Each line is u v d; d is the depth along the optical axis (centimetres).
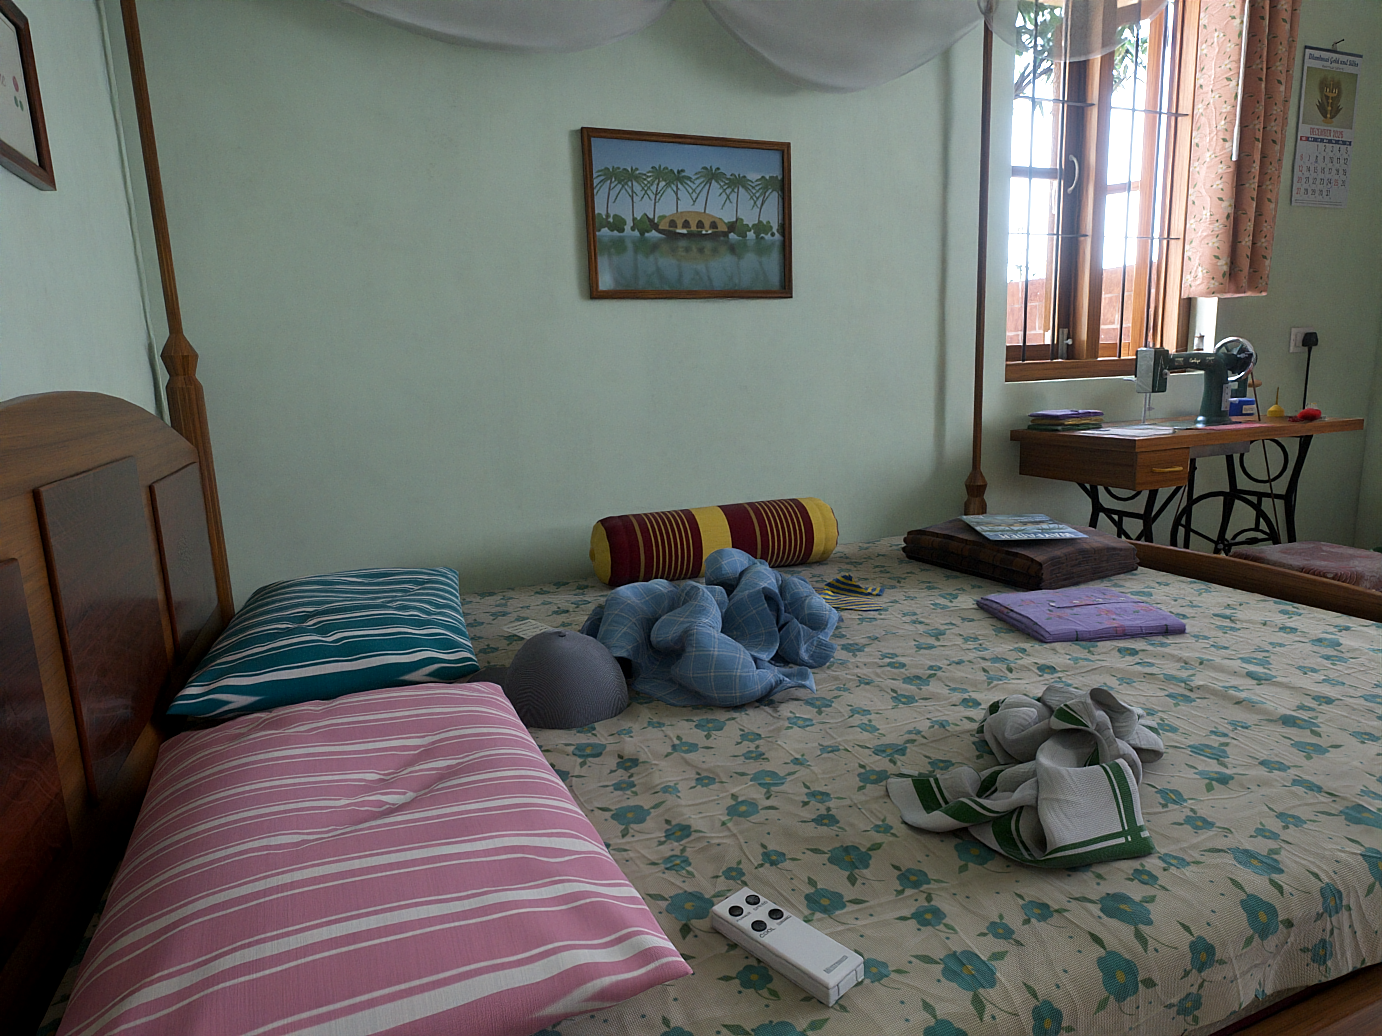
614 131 189.6
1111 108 257.1
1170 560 182.5
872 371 228.1
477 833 65.8
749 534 187.2
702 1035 59.9
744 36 191.6
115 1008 50.3
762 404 216.7
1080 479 225.4
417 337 181.9
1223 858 77.5
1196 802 88.2
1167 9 262.0
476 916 57.9
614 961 57.5
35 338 100.4
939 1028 60.0
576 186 189.9
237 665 113.6
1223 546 256.8
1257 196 255.8
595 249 192.3
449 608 137.1
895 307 227.8
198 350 166.5
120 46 154.2
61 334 109.8
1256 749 99.5
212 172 162.8
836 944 66.0
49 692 76.3
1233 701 112.7
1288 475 303.5
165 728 114.9
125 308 143.9
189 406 158.8
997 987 63.4
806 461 224.6
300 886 58.0
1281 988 73.3
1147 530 229.9
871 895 74.9
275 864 60.2
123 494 104.5
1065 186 263.7
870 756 101.3
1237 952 70.0
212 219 164.0
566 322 193.9
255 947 53.3
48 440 83.0
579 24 184.7
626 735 108.7
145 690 104.6
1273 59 247.9
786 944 66.2
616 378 200.6
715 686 115.0
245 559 175.7
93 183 132.7
